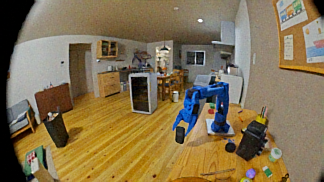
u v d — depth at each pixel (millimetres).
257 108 724
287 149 227
